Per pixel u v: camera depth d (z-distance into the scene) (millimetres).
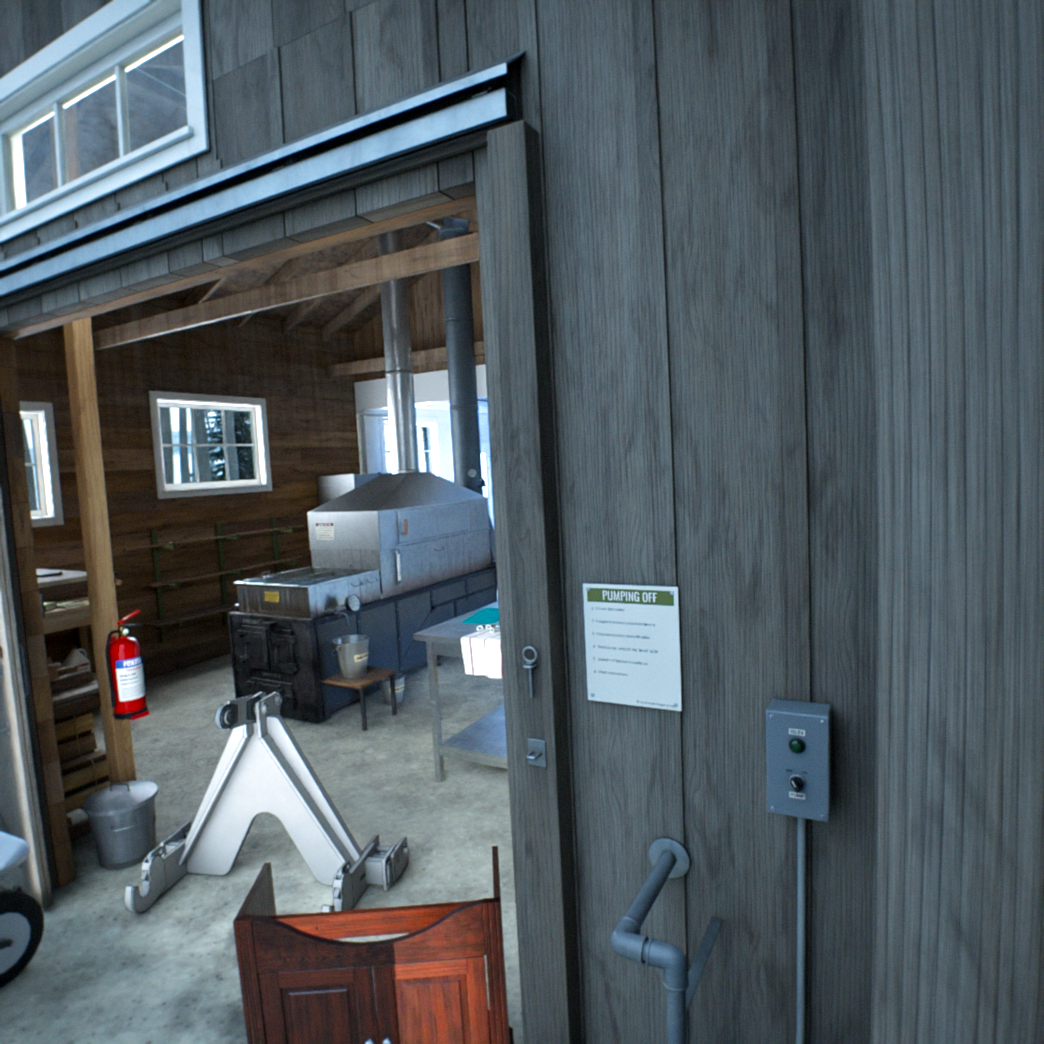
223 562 6870
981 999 318
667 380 1365
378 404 8442
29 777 2716
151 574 6216
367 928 1950
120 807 3048
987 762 309
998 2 280
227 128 1899
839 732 1277
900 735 326
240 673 5176
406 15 1583
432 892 2830
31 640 2869
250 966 1684
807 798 1237
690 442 1362
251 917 1687
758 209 1259
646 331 1376
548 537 1468
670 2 1296
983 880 314
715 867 1418
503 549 1592
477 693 5356
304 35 1736
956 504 307
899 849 331
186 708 5309
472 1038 1738
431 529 6082
